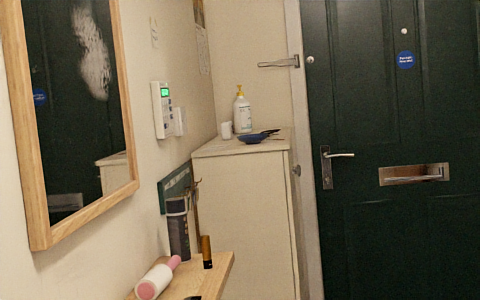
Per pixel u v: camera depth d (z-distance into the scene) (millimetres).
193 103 2220
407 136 2692
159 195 1584
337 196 2752
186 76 2129
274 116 2738
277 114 2736
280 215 1996
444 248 2728
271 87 2725
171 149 1791
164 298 1215
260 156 1980
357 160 2725
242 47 2718
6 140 806
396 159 2708
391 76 2669
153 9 1716
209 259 1383
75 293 991
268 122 2744
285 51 2701
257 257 2019
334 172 2741
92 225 1095
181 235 1441
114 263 1196
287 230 1999
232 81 2739
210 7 2712
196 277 1331
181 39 2095
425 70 2652
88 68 1085
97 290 1091
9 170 807
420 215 2725
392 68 2663
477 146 2667
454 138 2669
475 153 2671
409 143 2694
